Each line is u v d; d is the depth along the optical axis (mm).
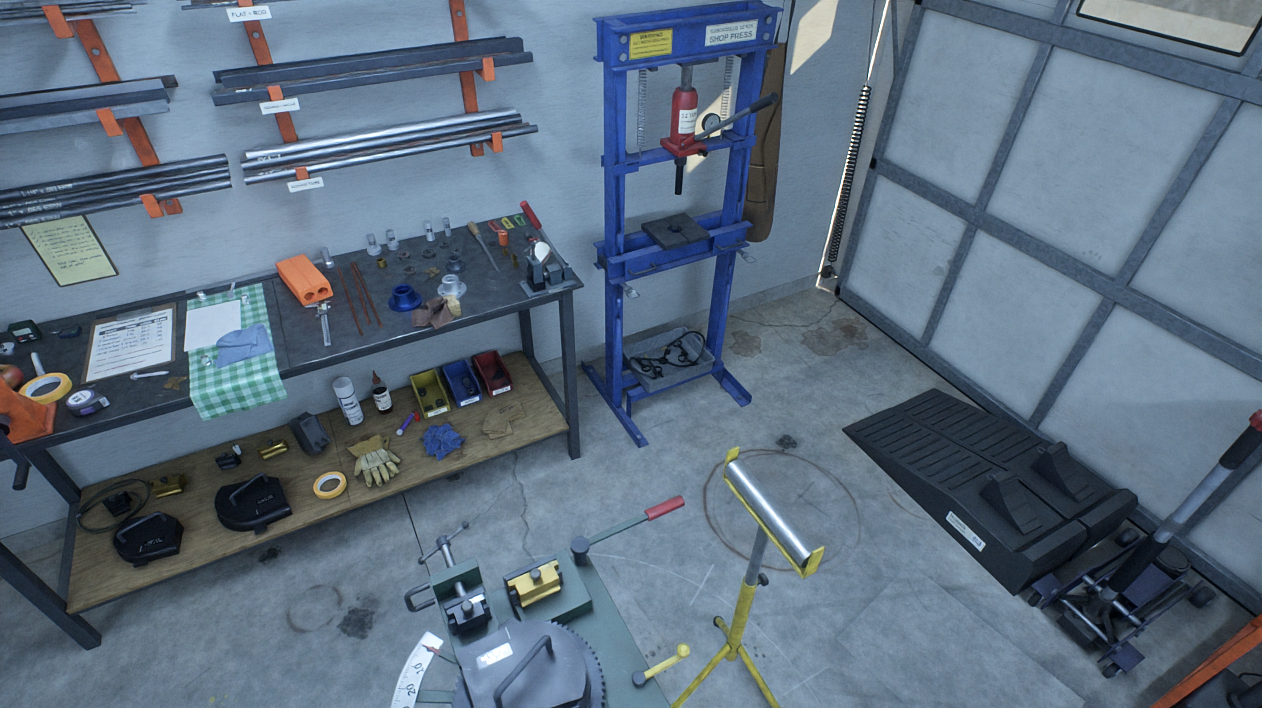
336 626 2166
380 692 2010
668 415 2934
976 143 2653
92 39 1617
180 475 2303
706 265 3207
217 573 2305
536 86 2262
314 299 2036
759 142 2803
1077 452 2662
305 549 2384
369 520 2483
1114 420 2488
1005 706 2011
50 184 1704
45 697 1982
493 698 1045
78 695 1988
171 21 1693
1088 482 2477
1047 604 2189
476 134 2045
